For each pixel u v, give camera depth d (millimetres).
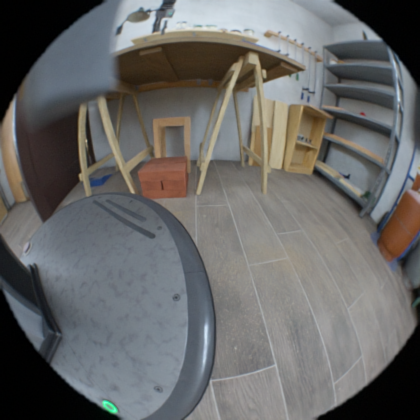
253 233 556
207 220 602
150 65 400
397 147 314
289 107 1016
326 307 270
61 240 130
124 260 144
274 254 470
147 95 816
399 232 251
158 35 378
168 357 64
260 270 415
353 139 849
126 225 195
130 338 69
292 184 1010
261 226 593
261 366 158
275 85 882
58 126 383
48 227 136
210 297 135
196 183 875
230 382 123
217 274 399
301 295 327
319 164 1198
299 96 941
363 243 486
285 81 848
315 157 1196
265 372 140
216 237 527
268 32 432
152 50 245
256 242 517
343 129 947
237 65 376
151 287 124
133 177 913
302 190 943
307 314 268
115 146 518
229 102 980
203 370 59
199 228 558
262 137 623
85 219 187
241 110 1037
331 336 176
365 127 632
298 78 782
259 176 1058
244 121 1106
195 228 557
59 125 391
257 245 504
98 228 178
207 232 544
